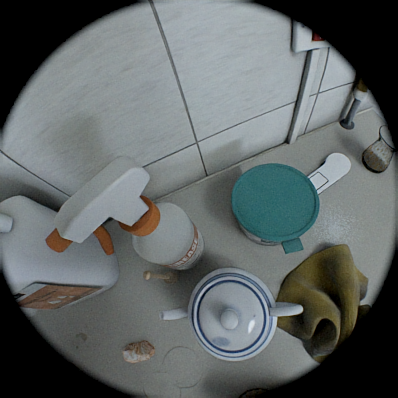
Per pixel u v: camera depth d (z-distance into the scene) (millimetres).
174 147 303
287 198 260
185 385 246
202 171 385
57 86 167
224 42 190
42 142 210
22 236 185
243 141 351
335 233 297
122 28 147
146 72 192
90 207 127
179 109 248
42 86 159
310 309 233
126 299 329
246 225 255
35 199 280
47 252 210
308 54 225
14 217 190
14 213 192
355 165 339
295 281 273
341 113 376
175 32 167
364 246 275
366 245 274
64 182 278
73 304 331
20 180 239
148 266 348
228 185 386
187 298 308
